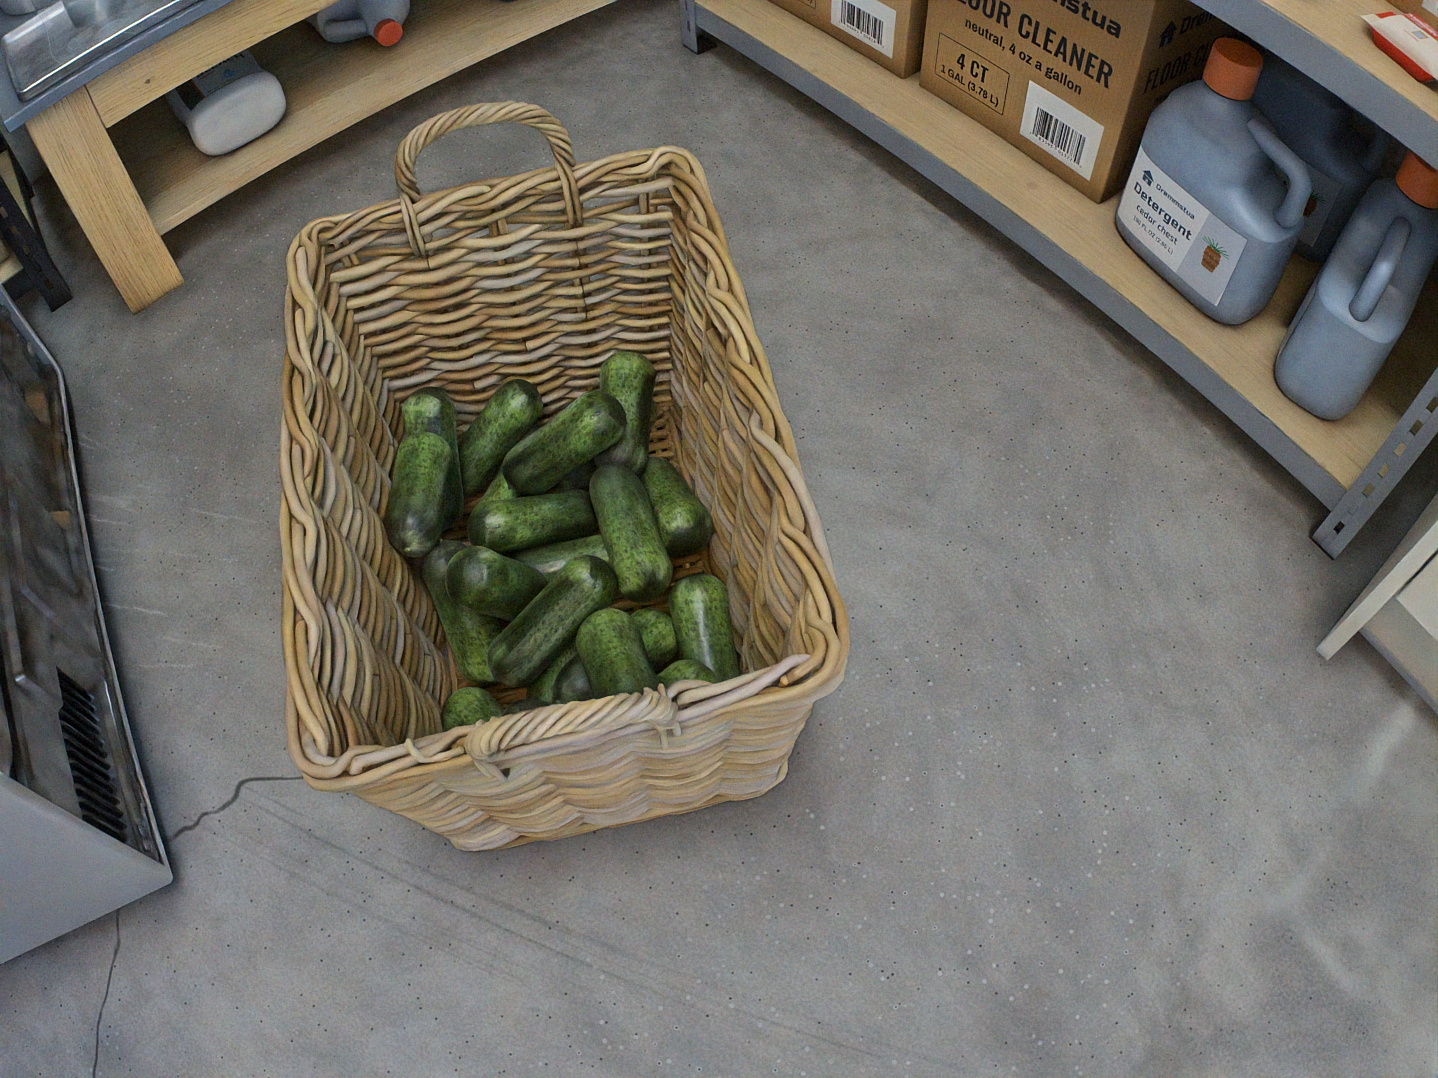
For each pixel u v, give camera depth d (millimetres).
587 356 1097
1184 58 1083
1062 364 1218
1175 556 1084
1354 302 913
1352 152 1052
